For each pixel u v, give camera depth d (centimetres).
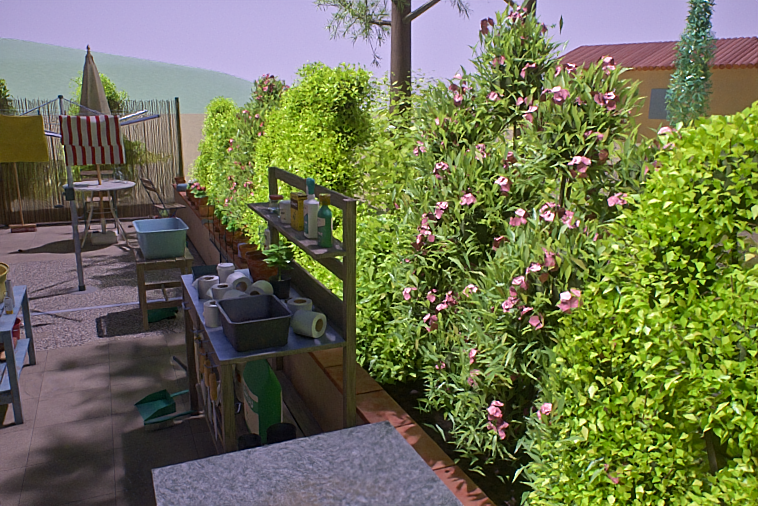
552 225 236.5
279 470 205.4
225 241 542.7
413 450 217.9
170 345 466.9
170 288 602.7
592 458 206.2
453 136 307.0
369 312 379.9
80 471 311.0
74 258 705.7
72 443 335.7
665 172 197.9
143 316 494.2
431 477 202.7
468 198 275.4
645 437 198.7
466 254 284.5
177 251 499.5
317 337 260.4
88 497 291.2
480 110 284.6
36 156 489.9
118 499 290.0
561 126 238.8
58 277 633.9
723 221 180.4
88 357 444.2
